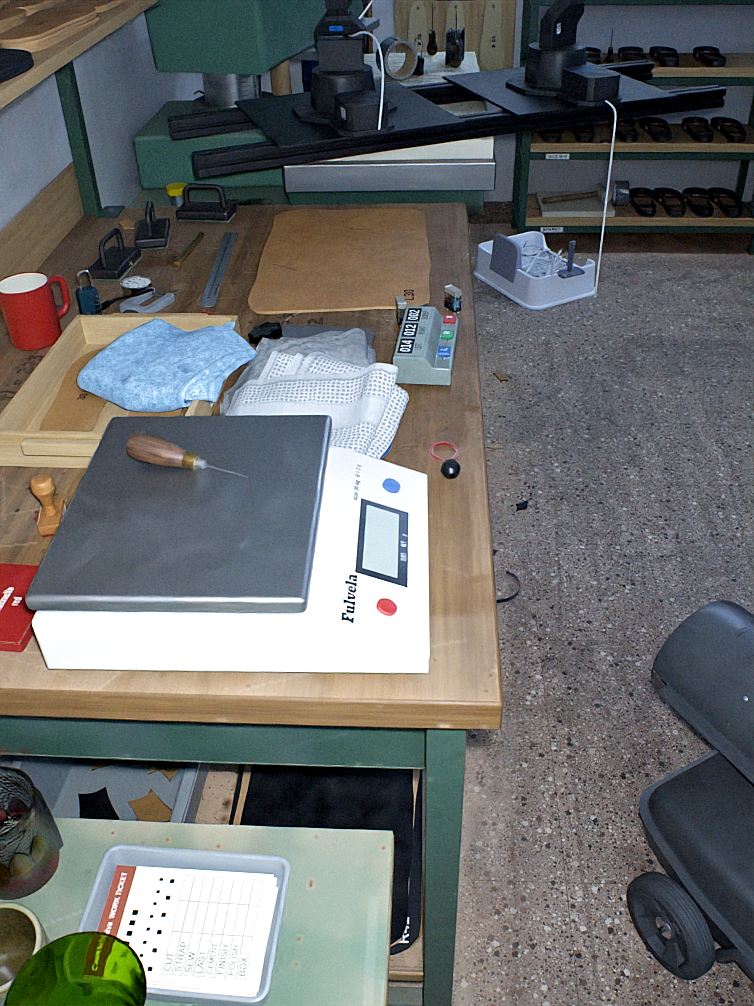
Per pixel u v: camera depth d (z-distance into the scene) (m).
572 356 3.135
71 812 1.530
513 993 1.469
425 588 0.902
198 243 1.716
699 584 2.220
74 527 0.872
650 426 2.777
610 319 3.347
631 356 3.124
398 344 1.277
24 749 1.031
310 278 1.566
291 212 1.824
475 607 0.926
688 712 1.432
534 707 1.939
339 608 0.839
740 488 2.518
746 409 2.837
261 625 0.818
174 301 1.523
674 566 2.274
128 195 2.256
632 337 3.232
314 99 1.860
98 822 0.902
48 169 1.778
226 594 0.792
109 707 0.862
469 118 1.840
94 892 0.810
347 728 0.973
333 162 1.894
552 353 3.156
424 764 1.003
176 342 1.253
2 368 1.360
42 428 1.187
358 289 1.524
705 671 1.415
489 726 0.846
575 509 2.468
